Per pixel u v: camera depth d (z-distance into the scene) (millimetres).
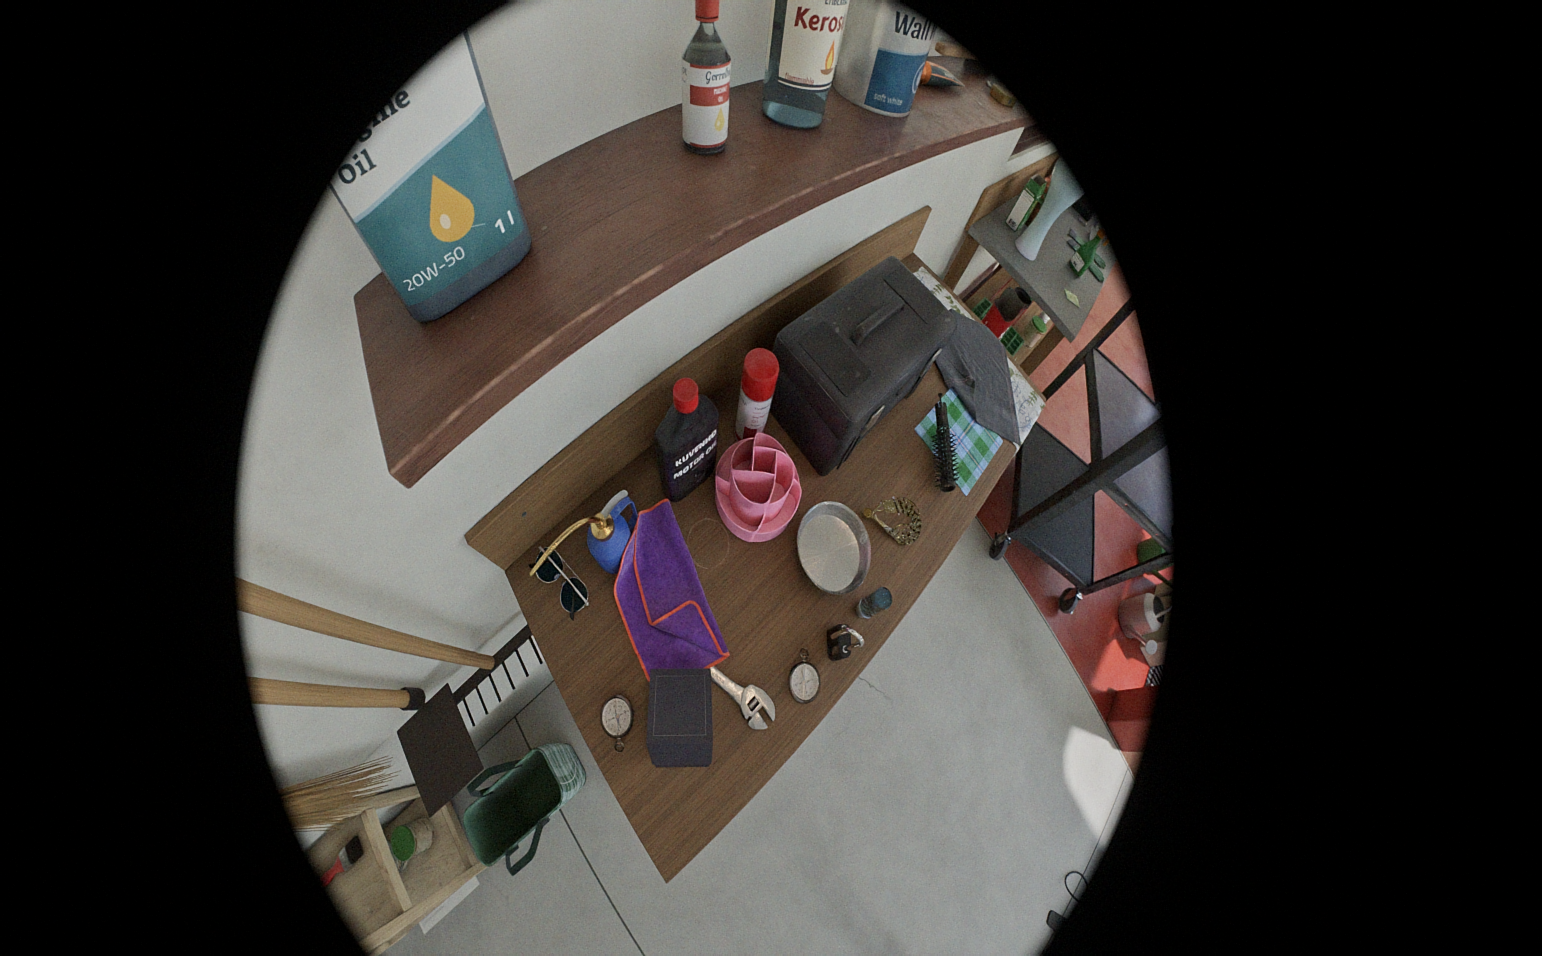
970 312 914
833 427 617
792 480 636
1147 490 996
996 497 1712
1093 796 1273
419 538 487
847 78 337
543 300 234
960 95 405
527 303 233
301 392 254
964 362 849
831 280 785
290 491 294
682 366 651
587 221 260
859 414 575
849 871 1238
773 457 644
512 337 224
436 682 779
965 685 1442
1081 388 1996
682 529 701
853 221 707
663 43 274
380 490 389
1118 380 1153
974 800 1302
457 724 691
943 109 375
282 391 239
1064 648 1485
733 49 315
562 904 1184
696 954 1148
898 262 695
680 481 650
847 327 628
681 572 673
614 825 1279
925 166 719
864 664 635
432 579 562
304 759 552
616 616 652
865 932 1167
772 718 594
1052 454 1581
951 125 359
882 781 1336
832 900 1207
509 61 214
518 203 221
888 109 340
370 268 244
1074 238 1226
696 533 700
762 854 1260
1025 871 1200
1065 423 1891
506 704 1225
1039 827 1252
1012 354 1687
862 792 1325
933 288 931
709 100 252
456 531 538
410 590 536
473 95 153
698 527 703
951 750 1365
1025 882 1186
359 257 232
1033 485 1521
